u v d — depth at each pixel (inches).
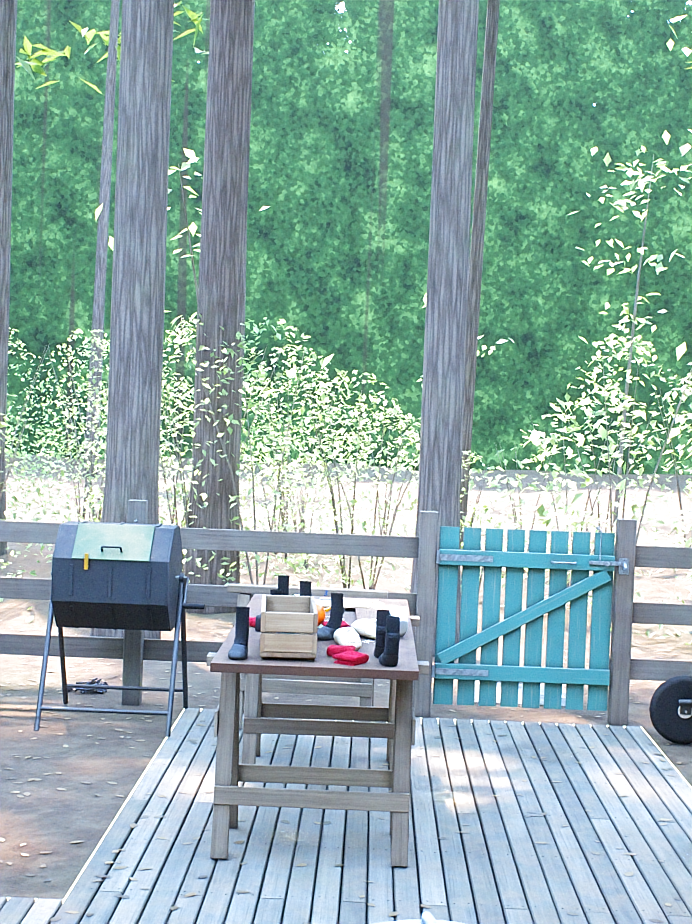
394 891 210.44
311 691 308.87
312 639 217.12
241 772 236.02
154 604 300.66
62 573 300.70
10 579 332.70
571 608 328.38
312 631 217.07
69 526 306.21
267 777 235.99
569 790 269.53
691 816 255.23
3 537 332.35
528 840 237.16
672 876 221.50
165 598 300.58
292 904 202.72
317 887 210.28
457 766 284.52
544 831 242.74
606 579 326.64
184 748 290.62
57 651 333.18
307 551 331.38
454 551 326.87
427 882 214.35
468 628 328.92
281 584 260.58
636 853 232.45
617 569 326.54
